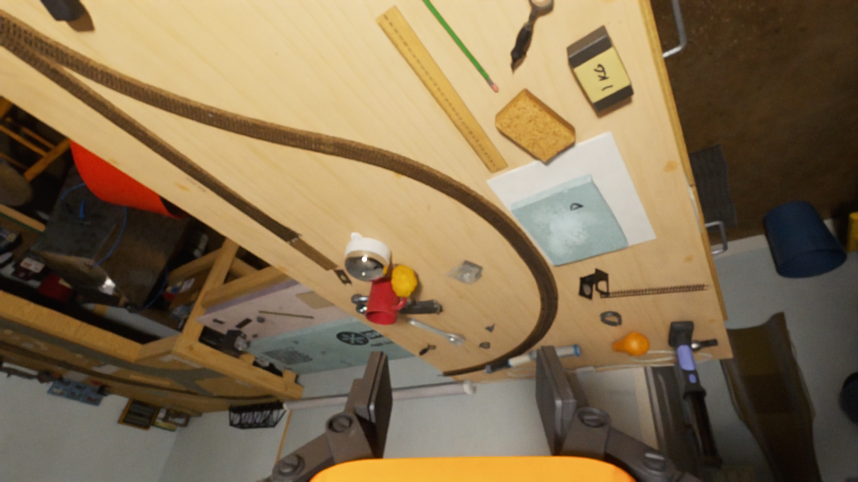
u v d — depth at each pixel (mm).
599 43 519
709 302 1017
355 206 865
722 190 2074
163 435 2739
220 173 826
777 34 1474
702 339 1176
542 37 545
